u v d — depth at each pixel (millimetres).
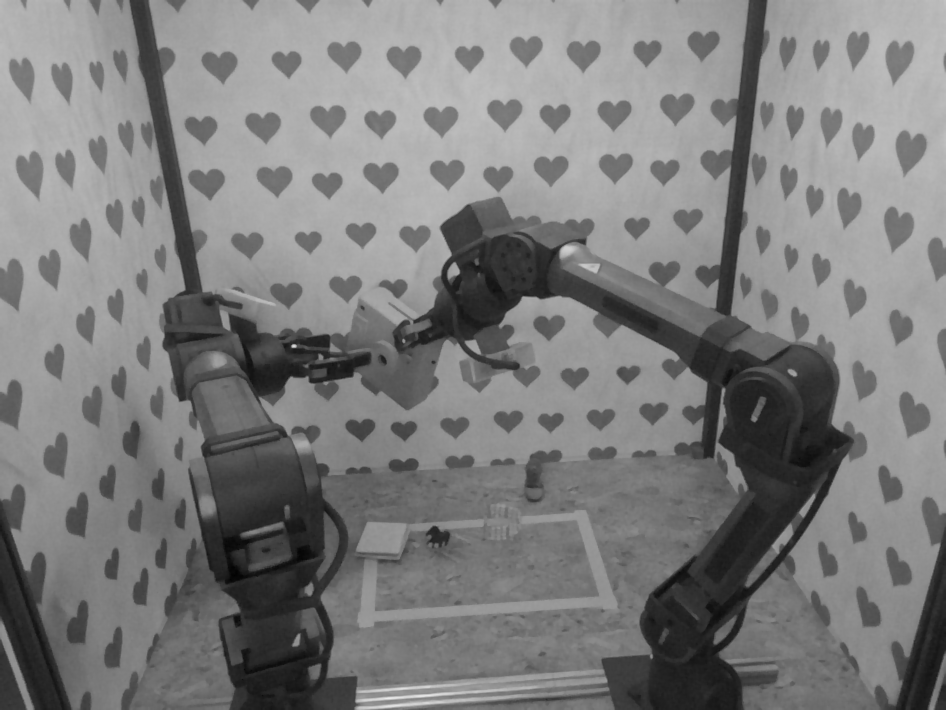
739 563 675
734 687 761
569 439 1307
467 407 1268
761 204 1078
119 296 898
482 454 1307
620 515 1177
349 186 1107
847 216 855
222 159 1079
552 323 1217
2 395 649
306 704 768
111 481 851
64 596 735
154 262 1015
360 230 1134
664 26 1048
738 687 758
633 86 1077
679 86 1082
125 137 939
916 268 737
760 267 1092
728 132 1113
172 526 1031
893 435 789
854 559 878
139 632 905
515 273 753
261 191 1101
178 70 1028
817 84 906
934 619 706
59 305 755
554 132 1096
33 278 709
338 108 1062
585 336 1230
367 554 1096
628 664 872
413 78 1053
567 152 1108
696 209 1157
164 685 894
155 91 1022
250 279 1153
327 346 1020
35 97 729
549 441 1306
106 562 828
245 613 566
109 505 843
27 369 690
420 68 1048
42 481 706
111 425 858
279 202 1109
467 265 812
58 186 765
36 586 687
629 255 1179
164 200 1064
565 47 1050
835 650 917
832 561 929
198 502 507
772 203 1043
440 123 1079
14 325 673
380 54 1037
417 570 1071
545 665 907
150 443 969
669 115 1097
